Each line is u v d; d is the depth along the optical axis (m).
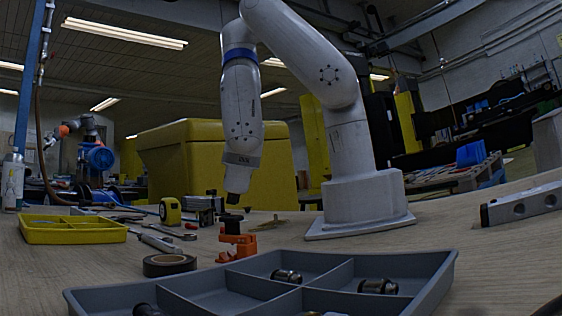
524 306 0.059
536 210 0.144
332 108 0.502
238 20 0.692
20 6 3.159
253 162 0.545
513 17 4.901
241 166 0.539
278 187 1.650
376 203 0.362
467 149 1.420
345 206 0.388
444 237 0.212
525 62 4.414
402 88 5.267
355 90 0.451
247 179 0.539
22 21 3.455
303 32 0.489
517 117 1.567
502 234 0.149
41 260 0.319
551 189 0.140
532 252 0.097
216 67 4.965
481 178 1.172
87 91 5.949
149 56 4.448
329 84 0.431
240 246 0.322
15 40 3.925
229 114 0.554
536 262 0.085
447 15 3.828
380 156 2.845
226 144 0.584
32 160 6.053
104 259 0.354
